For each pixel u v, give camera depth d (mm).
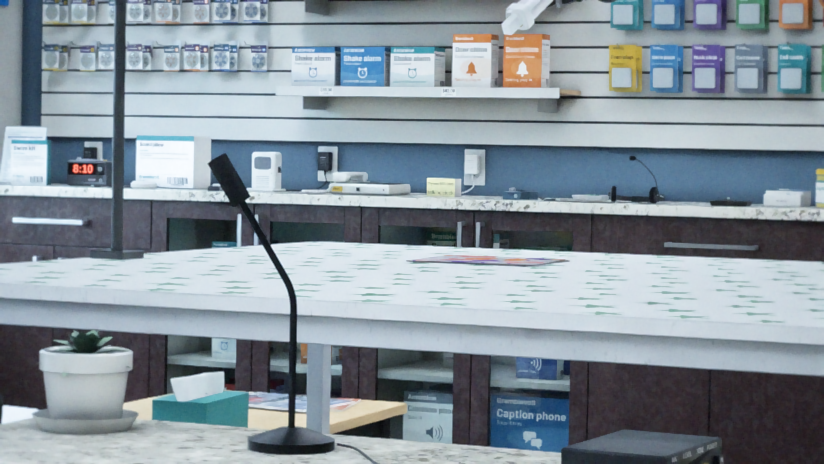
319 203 6387
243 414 4360
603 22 6520
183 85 7108
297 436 2135
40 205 6806
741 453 5898
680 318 2256
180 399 4231
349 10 6853
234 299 2463
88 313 2559
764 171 6343
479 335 2346
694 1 6299
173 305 2498
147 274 2826
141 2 7054
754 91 6238
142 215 6654
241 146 7054
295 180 6976
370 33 6825
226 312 2479
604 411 6057
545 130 6593
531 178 6643
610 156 6536
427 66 6612
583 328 2284
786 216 5813
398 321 2387
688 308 2403
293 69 6775
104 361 2239
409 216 6285
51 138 7353
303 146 6961
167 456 2091
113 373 2249
